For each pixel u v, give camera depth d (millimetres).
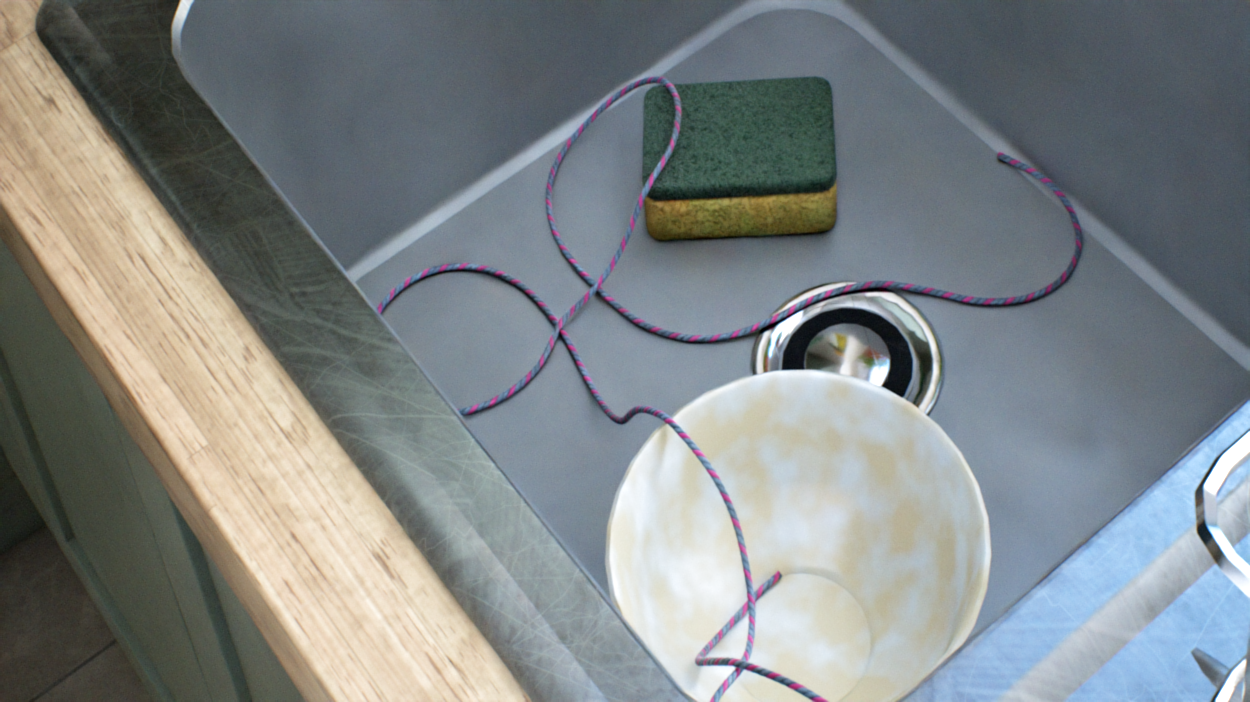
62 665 1803
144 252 787
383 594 683
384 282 1006
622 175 1037
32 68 856
